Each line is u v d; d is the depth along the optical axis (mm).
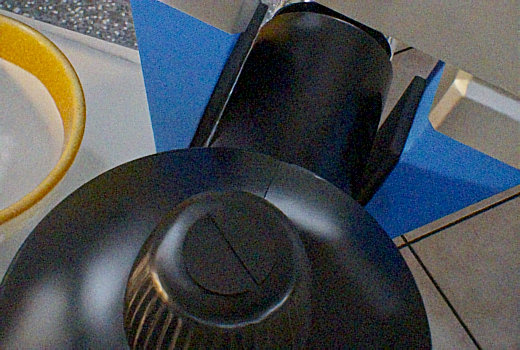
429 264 1532
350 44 170
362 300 141
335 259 144
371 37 173
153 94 169
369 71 171
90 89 555
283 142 158
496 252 1557
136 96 556
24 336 136
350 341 137
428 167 158
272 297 118
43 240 145
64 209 148
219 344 118
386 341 140
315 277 141
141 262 124
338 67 167
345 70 168
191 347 119
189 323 117
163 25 155
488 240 1568
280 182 152
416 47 131
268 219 123
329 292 140
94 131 540
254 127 161
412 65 1755
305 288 123
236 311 117
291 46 169
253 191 149
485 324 1485
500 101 139
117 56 573
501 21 123
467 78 140
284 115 161
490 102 139
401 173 162
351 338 138
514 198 1619
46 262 142
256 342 119
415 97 168
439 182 160
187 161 153
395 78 1734
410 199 166
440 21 126
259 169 153
